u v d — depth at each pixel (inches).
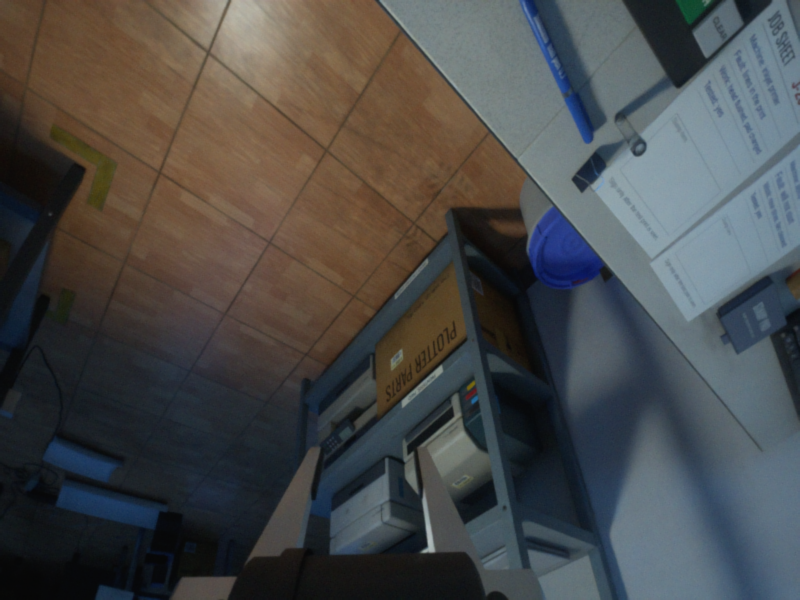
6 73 44.16
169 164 53.46
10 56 43.18
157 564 113.03
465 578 3.16
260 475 105.49
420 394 53.45
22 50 43.11
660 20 13.38
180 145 52.11
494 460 40.87
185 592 3.98
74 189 50.09
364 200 59.72
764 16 14.01
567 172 17.32
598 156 16.70
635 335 52.38
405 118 52.98
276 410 89.02
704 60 14.25
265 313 71.33
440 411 53.85
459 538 6.37
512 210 63.41
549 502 54.03
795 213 19.85
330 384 77.28
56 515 108.70
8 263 49.21
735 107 16.13
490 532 39.94
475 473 54.13
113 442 90.22
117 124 49.64
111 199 55.52
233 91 48.87
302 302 70.65
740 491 39.26
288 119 51.55
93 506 104.91
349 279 68.57
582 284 58.77
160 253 61.66
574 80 14.98
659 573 42.27
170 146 52.05
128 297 66.09
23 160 50.68
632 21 13.92
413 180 58.54
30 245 43.61
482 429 49.70
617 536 46.51
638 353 51.36
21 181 52.31
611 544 46.72
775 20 14.11
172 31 44.37
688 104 15.89
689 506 42.16
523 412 54.61
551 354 61.18
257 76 48.14
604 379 53.67
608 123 16.15
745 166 17.90
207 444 94.34
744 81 15.49
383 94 50.87
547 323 63.55
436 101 52.05
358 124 52.84
